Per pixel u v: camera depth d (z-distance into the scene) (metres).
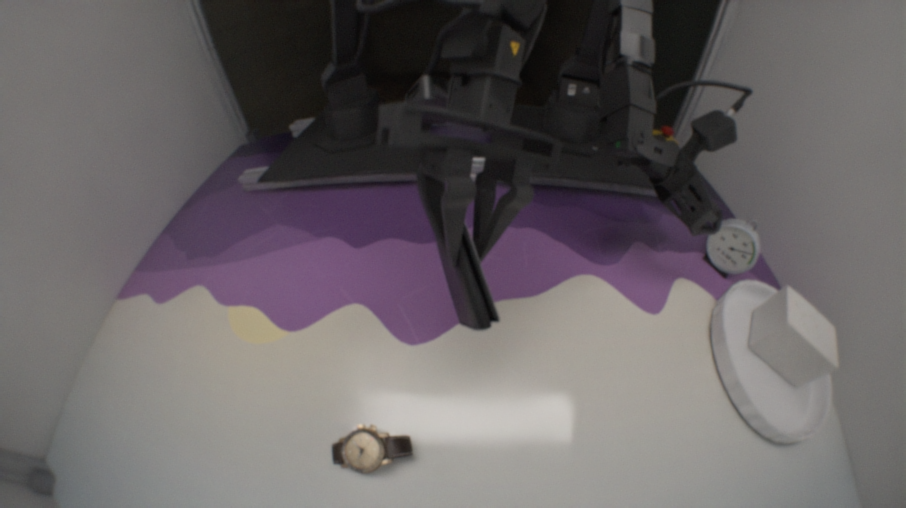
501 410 0.290
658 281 0.399
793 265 0.357
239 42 1.221
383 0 2.971
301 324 0.351
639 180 0.497
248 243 0.448
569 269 0.413
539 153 0.223
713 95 0.530
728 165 0.525
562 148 0.541
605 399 0.293
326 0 2.052
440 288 0.391
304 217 0.488
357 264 0.417
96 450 0.176
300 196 0.531
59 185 0.204
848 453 0.170
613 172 0.509
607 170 0.512
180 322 0.337
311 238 0.453
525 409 0.290
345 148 0.545
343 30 0.373
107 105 0.270
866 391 0.172
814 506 0.148
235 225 0.481
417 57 3.725
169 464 0.205
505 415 0.287
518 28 0.171
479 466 0.253
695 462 0.232
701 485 0.214
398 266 0.415
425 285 0.394
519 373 0.317
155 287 0.378
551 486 0.237
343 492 0.228
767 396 0.260
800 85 0.275
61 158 0.198
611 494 0.225
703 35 0.741
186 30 0.401
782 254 0.384
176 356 0.300
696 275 0.407
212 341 0.323
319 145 0.562
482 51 0.154
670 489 0.218
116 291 0.355
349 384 0.304
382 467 0.248
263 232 0.465
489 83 0.160
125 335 0.307
